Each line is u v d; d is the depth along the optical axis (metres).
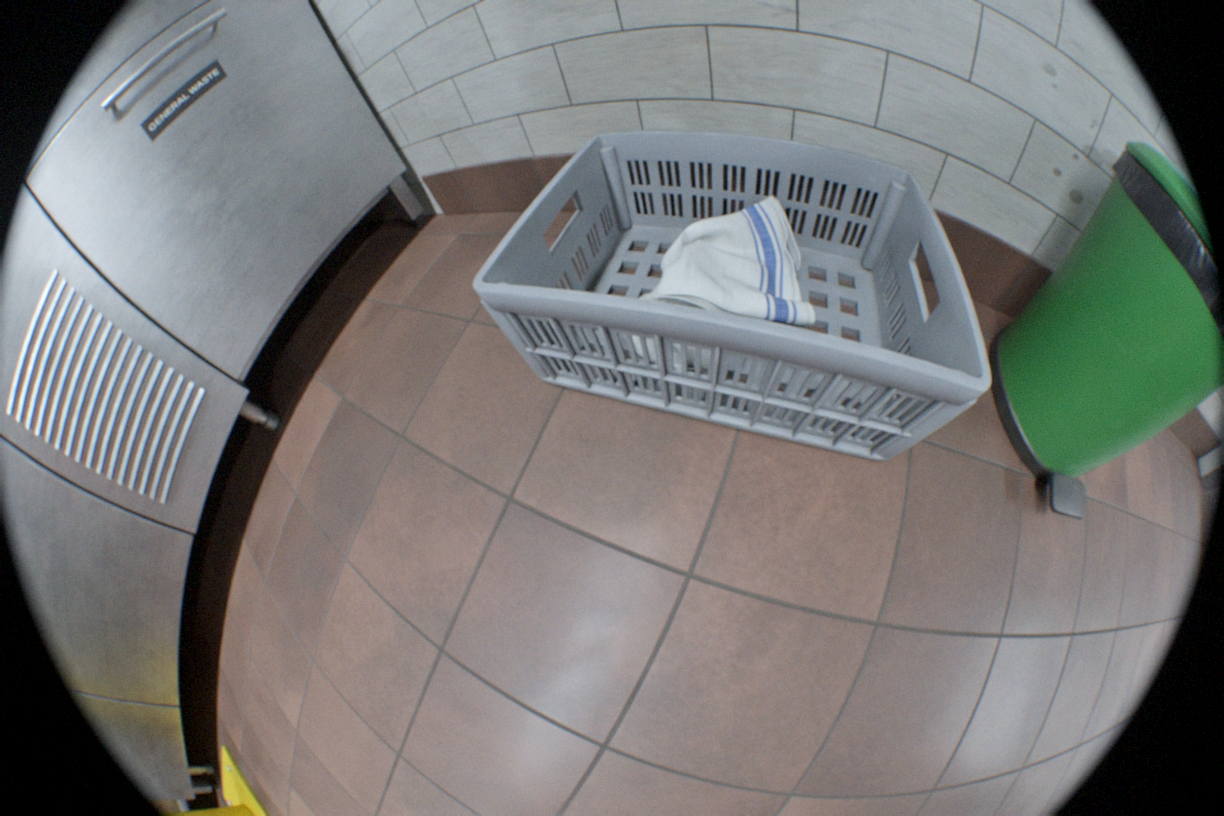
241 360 0.373
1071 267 0.115
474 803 0.171
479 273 0.267
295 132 0.319
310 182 0.393
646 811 0.157
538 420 0.385
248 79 0.183
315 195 0.413
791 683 0.205
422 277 0.587
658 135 0.344
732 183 0.401
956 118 0.164
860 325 0.339
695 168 0.370
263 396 0.582
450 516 0.351
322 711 0.232
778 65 0.236
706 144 0.333
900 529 0.242
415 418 0.427
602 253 0.462
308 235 0.432
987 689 0.111
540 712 0.233
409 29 0.278
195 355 0.287
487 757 0.207
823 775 0.139
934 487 0.247
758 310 0.306
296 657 0.277
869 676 0.183
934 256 0.204
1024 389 0.203
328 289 0.709
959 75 0.121
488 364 0.441
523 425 0.386
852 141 0.272
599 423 0.368
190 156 0.166
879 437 0.245
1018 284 0.245
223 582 0.359
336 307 0.644
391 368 0.486
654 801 0.164
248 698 0.226
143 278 0.164
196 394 0.297
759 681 0.214
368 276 0.663
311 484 0.418
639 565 0.291
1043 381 0.171
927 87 0.160
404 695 0.250
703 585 0.270
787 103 0.273
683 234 0.367
